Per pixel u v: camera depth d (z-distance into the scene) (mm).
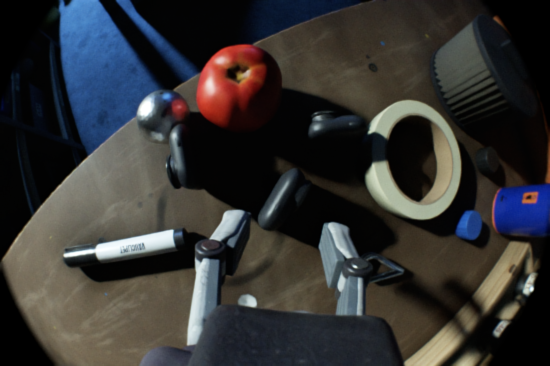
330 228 120
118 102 1065
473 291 207
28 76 862
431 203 184
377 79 214
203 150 200
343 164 206
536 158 208
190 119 201
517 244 197
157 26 1104
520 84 129
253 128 167
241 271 195
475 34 133
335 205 203
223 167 200
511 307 171
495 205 209
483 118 181
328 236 114
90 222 189
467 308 195
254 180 200
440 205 184
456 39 170
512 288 172
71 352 173
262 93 152
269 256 197
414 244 205
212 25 1121
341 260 94
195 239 195
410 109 188
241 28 1128
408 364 187
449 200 185
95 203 190
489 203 215
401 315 200
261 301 194
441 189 192
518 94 127
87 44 1073
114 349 180
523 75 126
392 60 217
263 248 197
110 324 182
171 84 1087
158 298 189
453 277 206
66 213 187
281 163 203
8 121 473
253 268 196
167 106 160
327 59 212
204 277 74
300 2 1163
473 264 209
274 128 204
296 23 1149
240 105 150
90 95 1057
